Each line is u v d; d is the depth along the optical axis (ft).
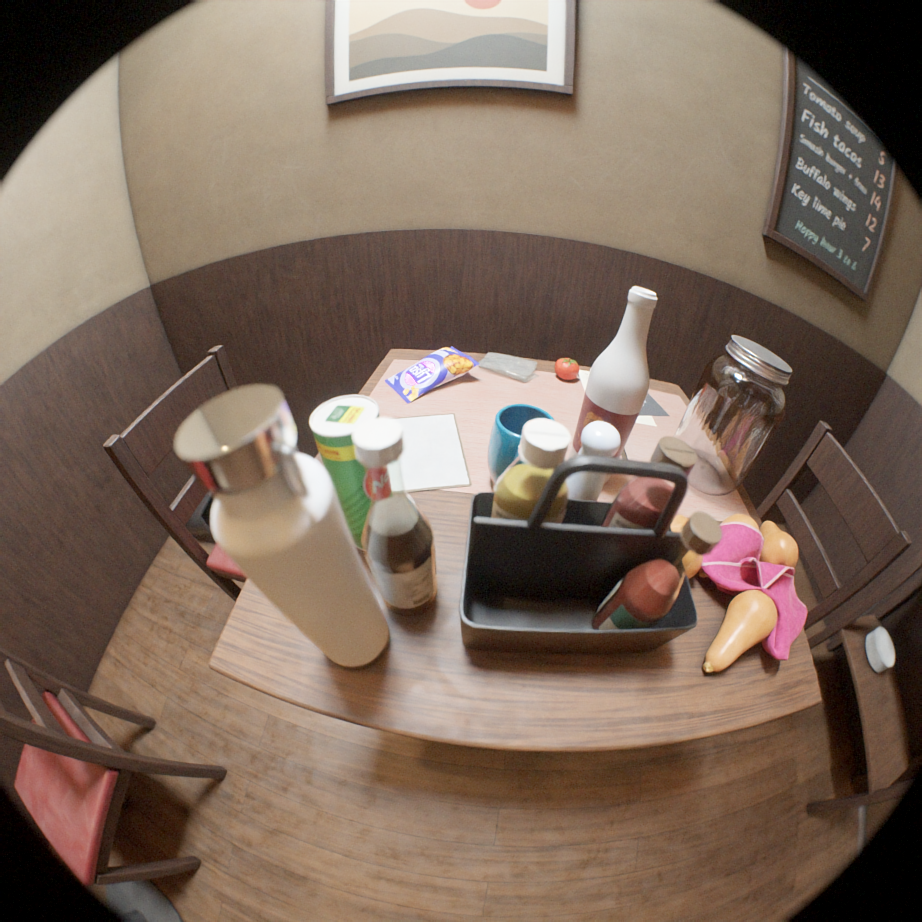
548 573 1.034
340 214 2.493
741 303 2.339
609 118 1.529
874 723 1.038
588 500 1.132
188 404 1.944
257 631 1.024
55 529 2.067
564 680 0.945
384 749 2.531
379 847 1.822
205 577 3.698
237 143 1.806
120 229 2.074
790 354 2.481
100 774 0.831
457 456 1.697
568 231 2.397
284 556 0.478
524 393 2.172
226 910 0.935
